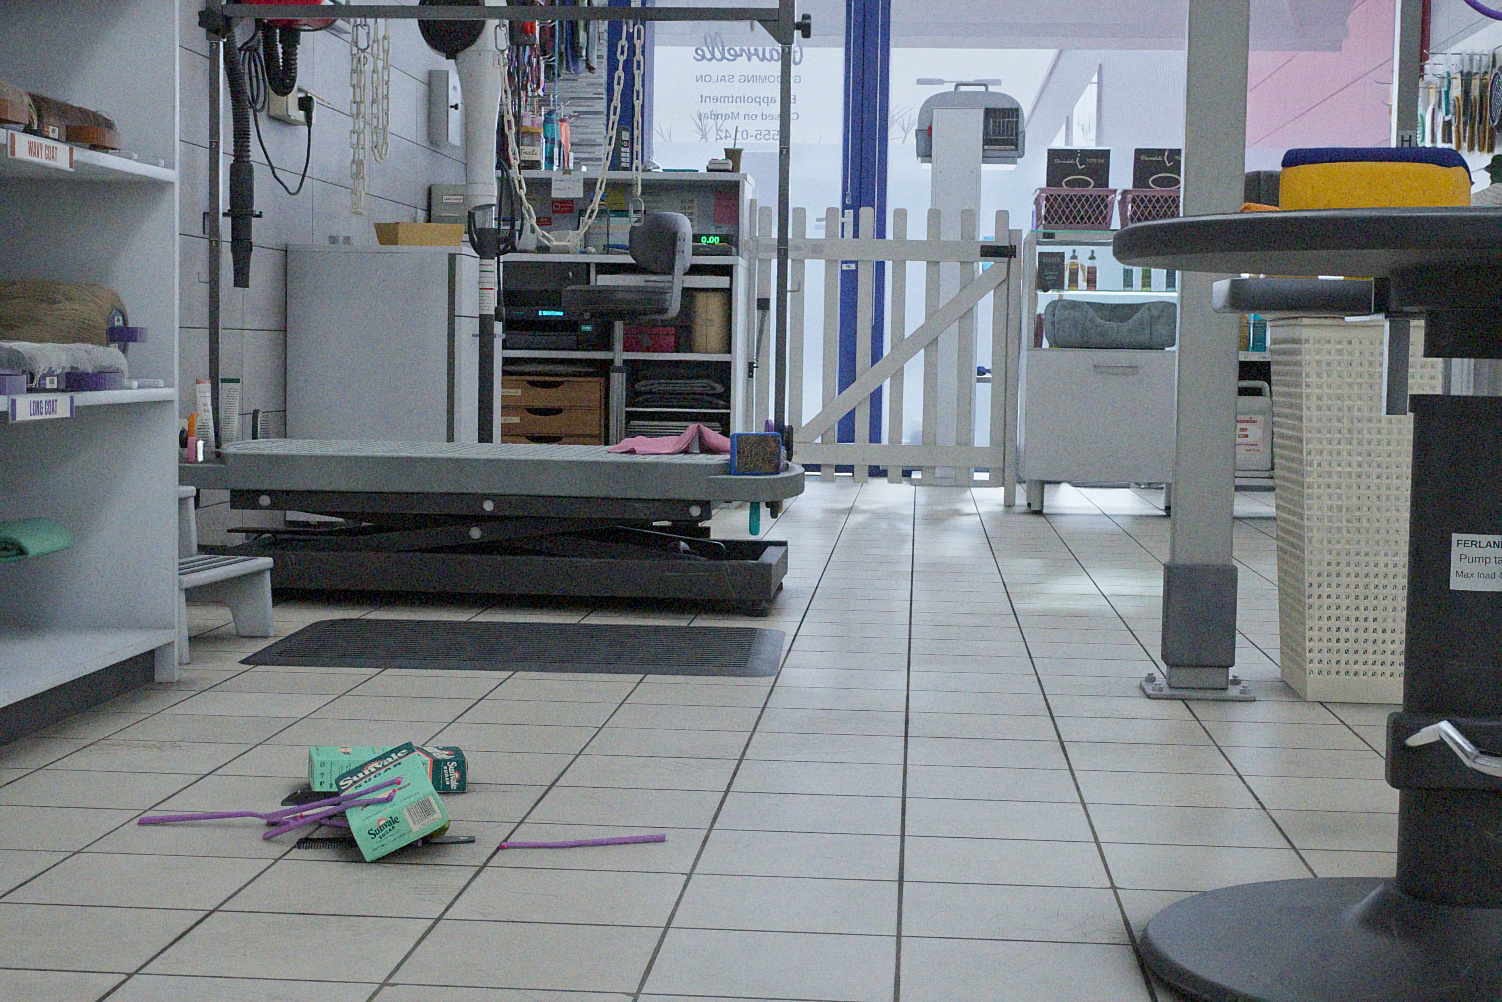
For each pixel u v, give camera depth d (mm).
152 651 3333
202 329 4974
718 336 7168
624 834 2354
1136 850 2321
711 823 2417
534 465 4293
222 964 1838
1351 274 1987
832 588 4823
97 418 3328
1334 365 3296
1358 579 3331
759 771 2719
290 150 5632
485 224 5358
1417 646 1823
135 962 1839
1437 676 1806
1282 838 2392
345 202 6179
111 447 3330
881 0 9041
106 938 1911
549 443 7404
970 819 2461
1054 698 3337
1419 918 1802
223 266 5113
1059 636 4071
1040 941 1955
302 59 5722
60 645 3139
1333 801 2597
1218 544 3371
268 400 5491
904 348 7536
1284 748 2944
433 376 5597
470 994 1765
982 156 8706
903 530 6421
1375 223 1566
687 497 4258
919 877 2185
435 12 4509
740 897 2093
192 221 4889
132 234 3307
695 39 10875
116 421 3327
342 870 2172
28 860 2190
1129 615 4419
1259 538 6360
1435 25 8687
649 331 7199
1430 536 1808
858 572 5181
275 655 3578
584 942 1925
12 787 2543
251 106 5123
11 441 3341
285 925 1964
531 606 4393
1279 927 1866
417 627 3960
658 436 7220
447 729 2976
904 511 7185
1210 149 3334
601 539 4727
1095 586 4962
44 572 3350
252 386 5356
